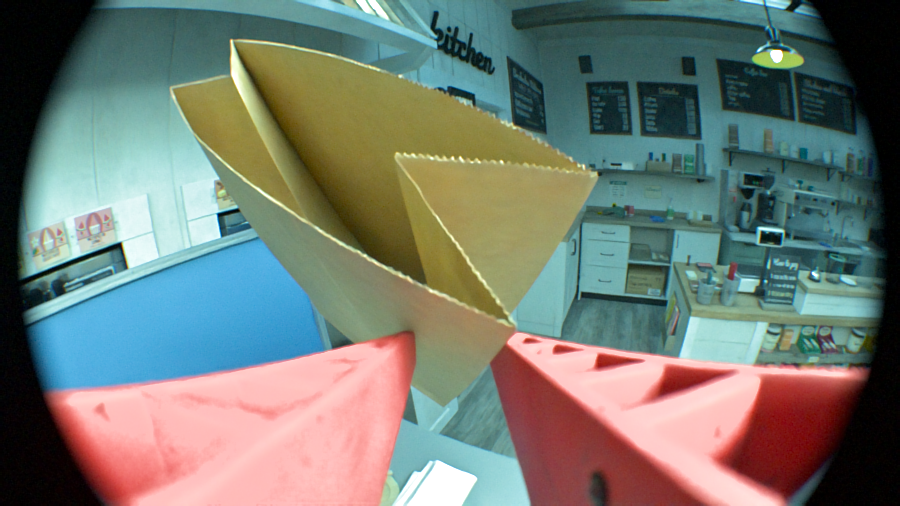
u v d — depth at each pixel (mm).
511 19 2318
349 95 115
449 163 78
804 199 1621
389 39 791
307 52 102
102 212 359
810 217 1698
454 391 171
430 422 1658
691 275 1394
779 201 1995
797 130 1752
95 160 338
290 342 752
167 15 385
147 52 379
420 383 287
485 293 62
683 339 1168
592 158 3229
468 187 86
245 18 585
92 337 290
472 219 100
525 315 2777
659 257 2834
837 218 1619
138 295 394
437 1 1362
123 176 409
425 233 87
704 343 1109
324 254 79
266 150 148
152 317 421
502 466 610
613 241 2981
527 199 87
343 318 226
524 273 140
